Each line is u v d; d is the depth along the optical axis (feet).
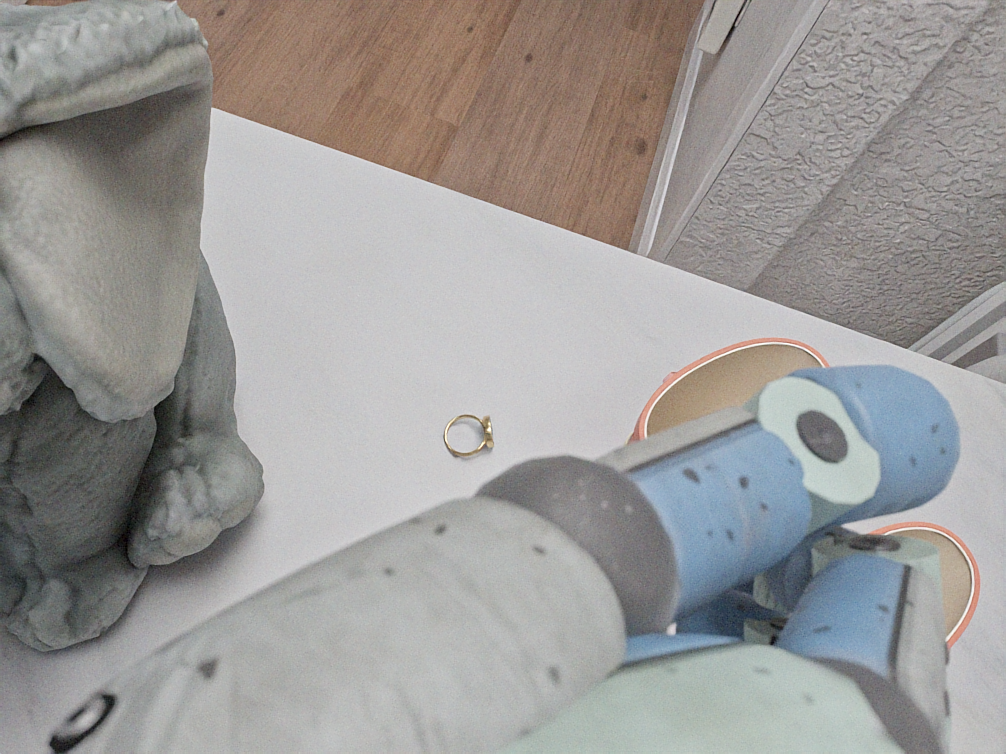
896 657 0.186
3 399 0.559
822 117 2.619
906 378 0.269
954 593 0.918
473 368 1.210
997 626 1.171
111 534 0.854
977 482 1.287
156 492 0.873
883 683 0.171
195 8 4.837
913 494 0.260
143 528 0.856
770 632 0.365
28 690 0.901
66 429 0.723
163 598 0.975
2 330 0.543
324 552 1.038
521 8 5.413
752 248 3.240
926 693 0.179
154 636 0.953
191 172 0.754
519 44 5.235
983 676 1.130
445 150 4.672
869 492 0.233
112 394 0.625
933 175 2.864
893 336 3.674
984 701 1.112
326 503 1.069
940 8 2.203
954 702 1.103
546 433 1.181
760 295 3.716
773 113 2.664
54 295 0.556
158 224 0.728
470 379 1.200
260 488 0.972
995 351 2.479
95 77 0.551
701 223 3.208
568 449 1.176
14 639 0.923
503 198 4.582
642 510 0.189
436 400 1.173
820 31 2.369
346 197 1.317
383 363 1.185
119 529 0.864
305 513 1.057
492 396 1.193
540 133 4.884
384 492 1.092
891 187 2.966
